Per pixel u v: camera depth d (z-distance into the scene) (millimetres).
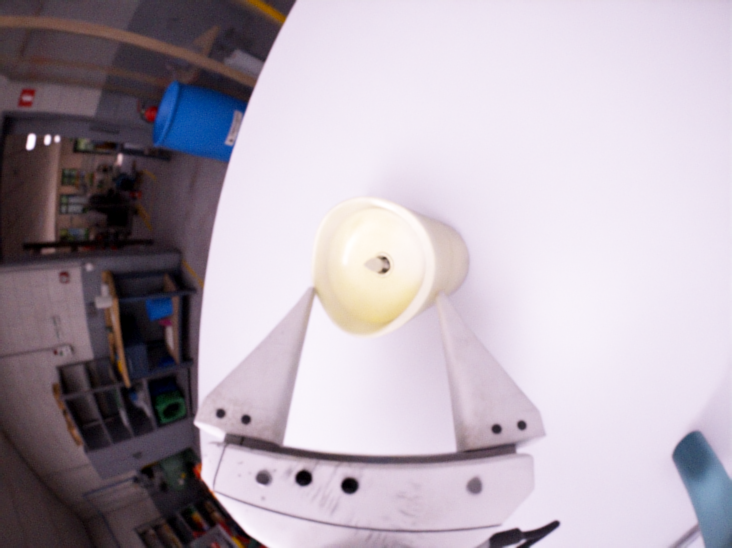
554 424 184
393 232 159
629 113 127
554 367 187
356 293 175
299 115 327
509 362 210
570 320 179
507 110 192
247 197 398
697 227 101
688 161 98
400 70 243
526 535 55
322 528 56
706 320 97
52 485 1297
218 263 463
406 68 239
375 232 166
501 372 105
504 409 90
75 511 1570
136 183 4172
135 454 2378
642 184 133
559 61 153
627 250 148
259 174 379
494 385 100
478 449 84
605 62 126
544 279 191
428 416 256
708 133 74
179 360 2574
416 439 265
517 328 206
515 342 207
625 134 134
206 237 2268
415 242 150
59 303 1556
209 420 87
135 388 2368
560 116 166
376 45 254
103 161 6554
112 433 2179
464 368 109
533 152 185
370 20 254
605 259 160
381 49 251
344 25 276
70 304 1672
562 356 183
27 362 1239
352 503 63
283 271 359
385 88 255
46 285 1393
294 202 339
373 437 297
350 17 269
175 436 2965
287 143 342
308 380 350
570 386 178
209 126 1107
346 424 319
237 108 1201
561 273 183
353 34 270
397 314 154
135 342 2061
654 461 112
